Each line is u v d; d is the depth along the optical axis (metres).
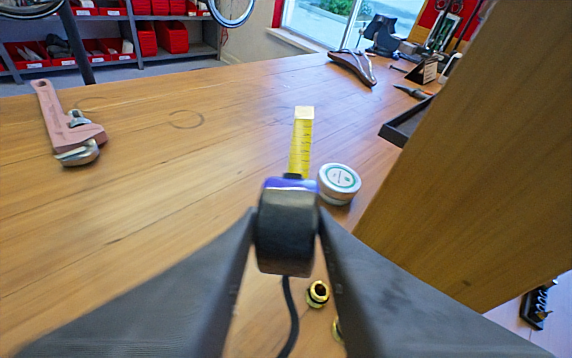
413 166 0.221
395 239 0.265
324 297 0.264
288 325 0.253
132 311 0.058
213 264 0.079
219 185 0.376
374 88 0.809
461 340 0.051
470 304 0.235
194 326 0.055
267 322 0.252
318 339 0.249
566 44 0.136
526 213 0.178
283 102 0.617
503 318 0.302
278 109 0.586
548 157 0.158
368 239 0.292
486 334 0.053
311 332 0.253
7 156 0.344
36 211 0.293
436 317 0.057
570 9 0.130
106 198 0.324
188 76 0.627
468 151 0.187
